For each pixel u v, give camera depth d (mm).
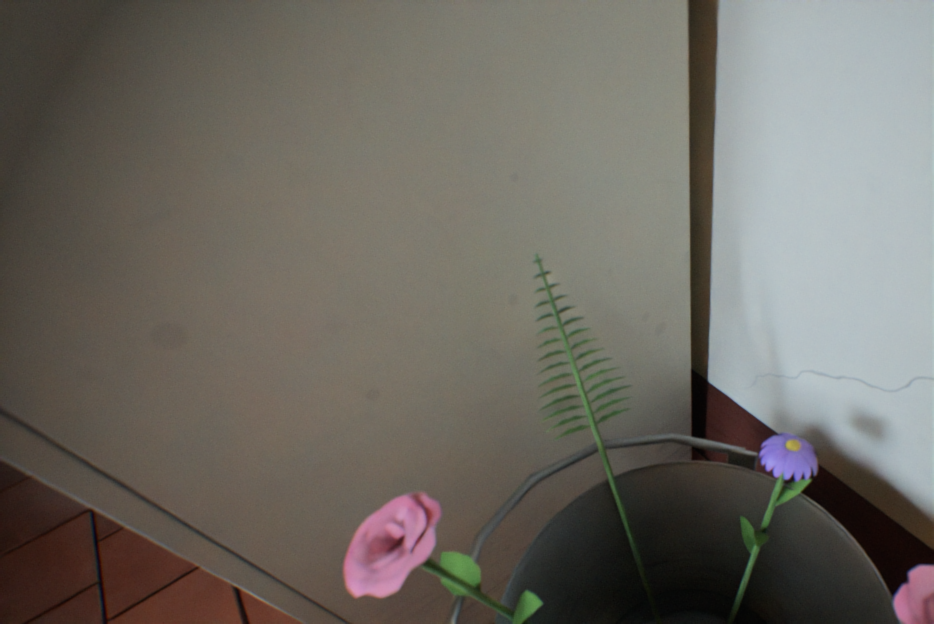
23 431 241
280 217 255
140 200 220
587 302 422
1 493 834
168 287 243
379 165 270
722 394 621
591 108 327
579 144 336
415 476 412
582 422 512
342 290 294
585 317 430
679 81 357
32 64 183
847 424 474
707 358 603
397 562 258
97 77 194
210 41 207
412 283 318
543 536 404
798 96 336
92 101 196
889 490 478
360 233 283
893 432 434
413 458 400
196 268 246
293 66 227
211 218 239
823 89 321
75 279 222
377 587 256
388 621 497
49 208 205
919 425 408
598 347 463
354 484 378
